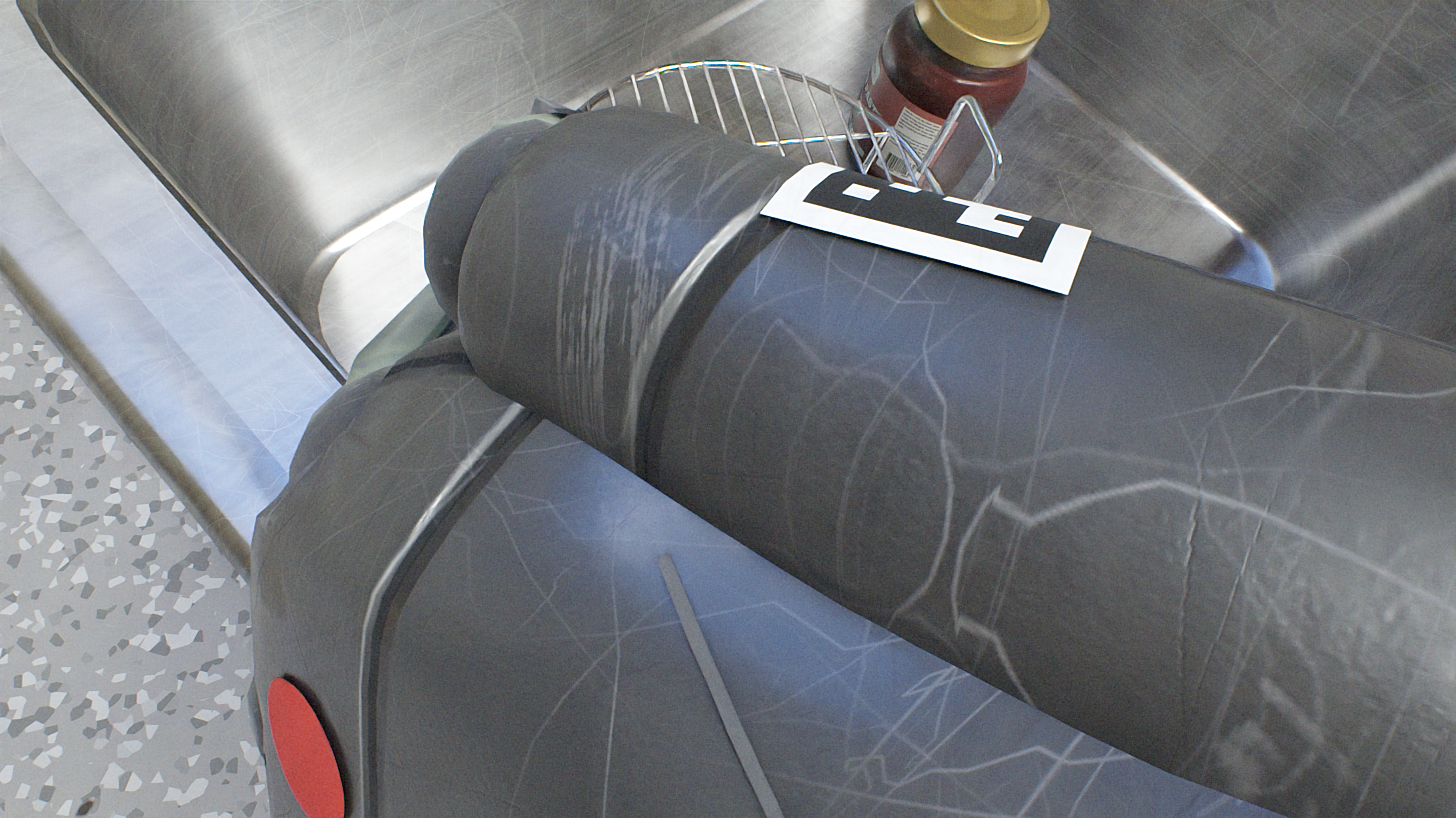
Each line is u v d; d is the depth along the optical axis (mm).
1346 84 411
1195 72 455
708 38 477
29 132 188
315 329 361
